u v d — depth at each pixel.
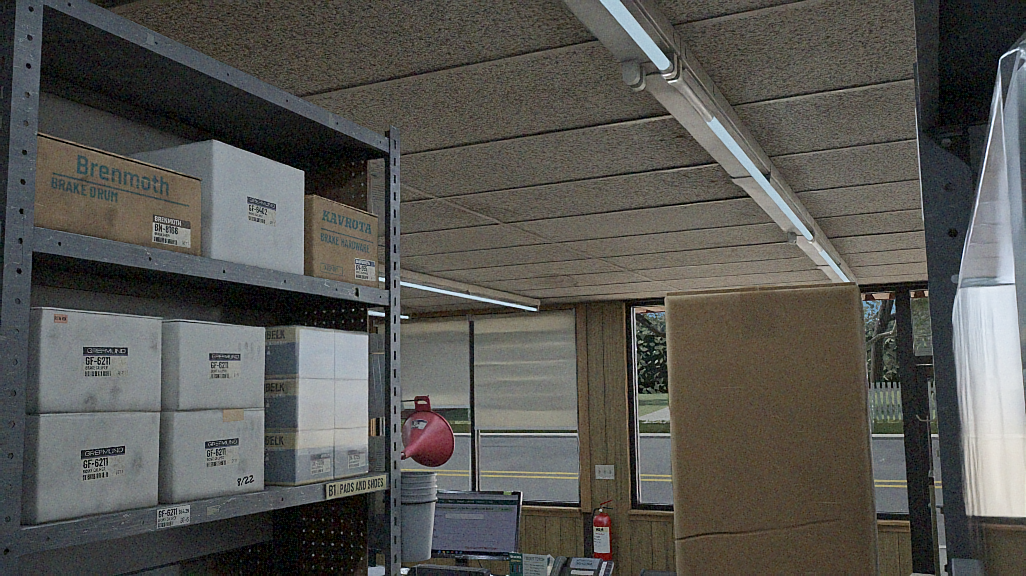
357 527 1.930
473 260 5.229
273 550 1.972
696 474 1.311
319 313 2.027
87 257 1.228
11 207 1.127
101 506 1.243
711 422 1.307
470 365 8.125
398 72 2.193
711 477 1.302
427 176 3.228
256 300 1.968
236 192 1.519
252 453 1.521
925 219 0.753
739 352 1.298
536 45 2.038
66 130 1.563
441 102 2.418
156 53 1.367
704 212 3.940
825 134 2.776
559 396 7.708
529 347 7.876
